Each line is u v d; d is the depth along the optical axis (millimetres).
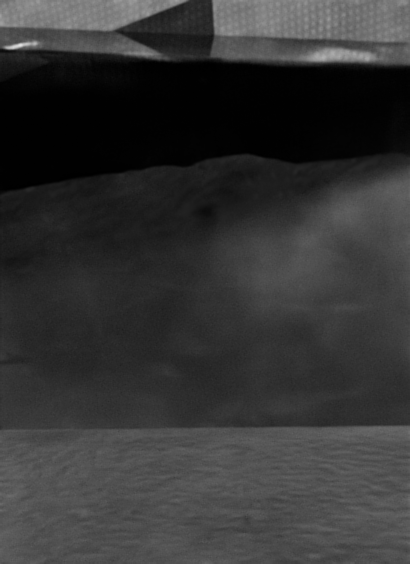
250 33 136
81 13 137
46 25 138
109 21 137
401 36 135
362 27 135
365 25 135
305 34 136
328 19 135
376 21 135
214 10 136
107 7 136
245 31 136
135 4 136
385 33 135
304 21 135
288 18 135
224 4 135
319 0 134
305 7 135
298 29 136
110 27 137
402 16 134
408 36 135
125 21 137
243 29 136
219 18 136
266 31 136
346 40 135
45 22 137
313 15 135
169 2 136
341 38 135
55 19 137
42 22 137
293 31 136
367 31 135
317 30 135
